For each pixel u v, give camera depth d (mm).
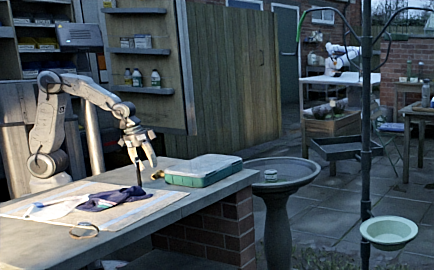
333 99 4189
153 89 3355
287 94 8927
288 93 8961
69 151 1830
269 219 2151
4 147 1684
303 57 9410
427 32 10899
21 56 3441
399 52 6247
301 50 9297
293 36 8938
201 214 1832
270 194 2041
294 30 8954
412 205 3538
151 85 3458
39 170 1602
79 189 1548
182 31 3294
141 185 1589
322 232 2999
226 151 4712
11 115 1680
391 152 5217
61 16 3515
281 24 8477
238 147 4878
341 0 10880
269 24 5132
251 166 2265
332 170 4231
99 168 1857
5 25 3113
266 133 5307
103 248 1167
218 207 1786
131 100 3564
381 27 11320
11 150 1695
